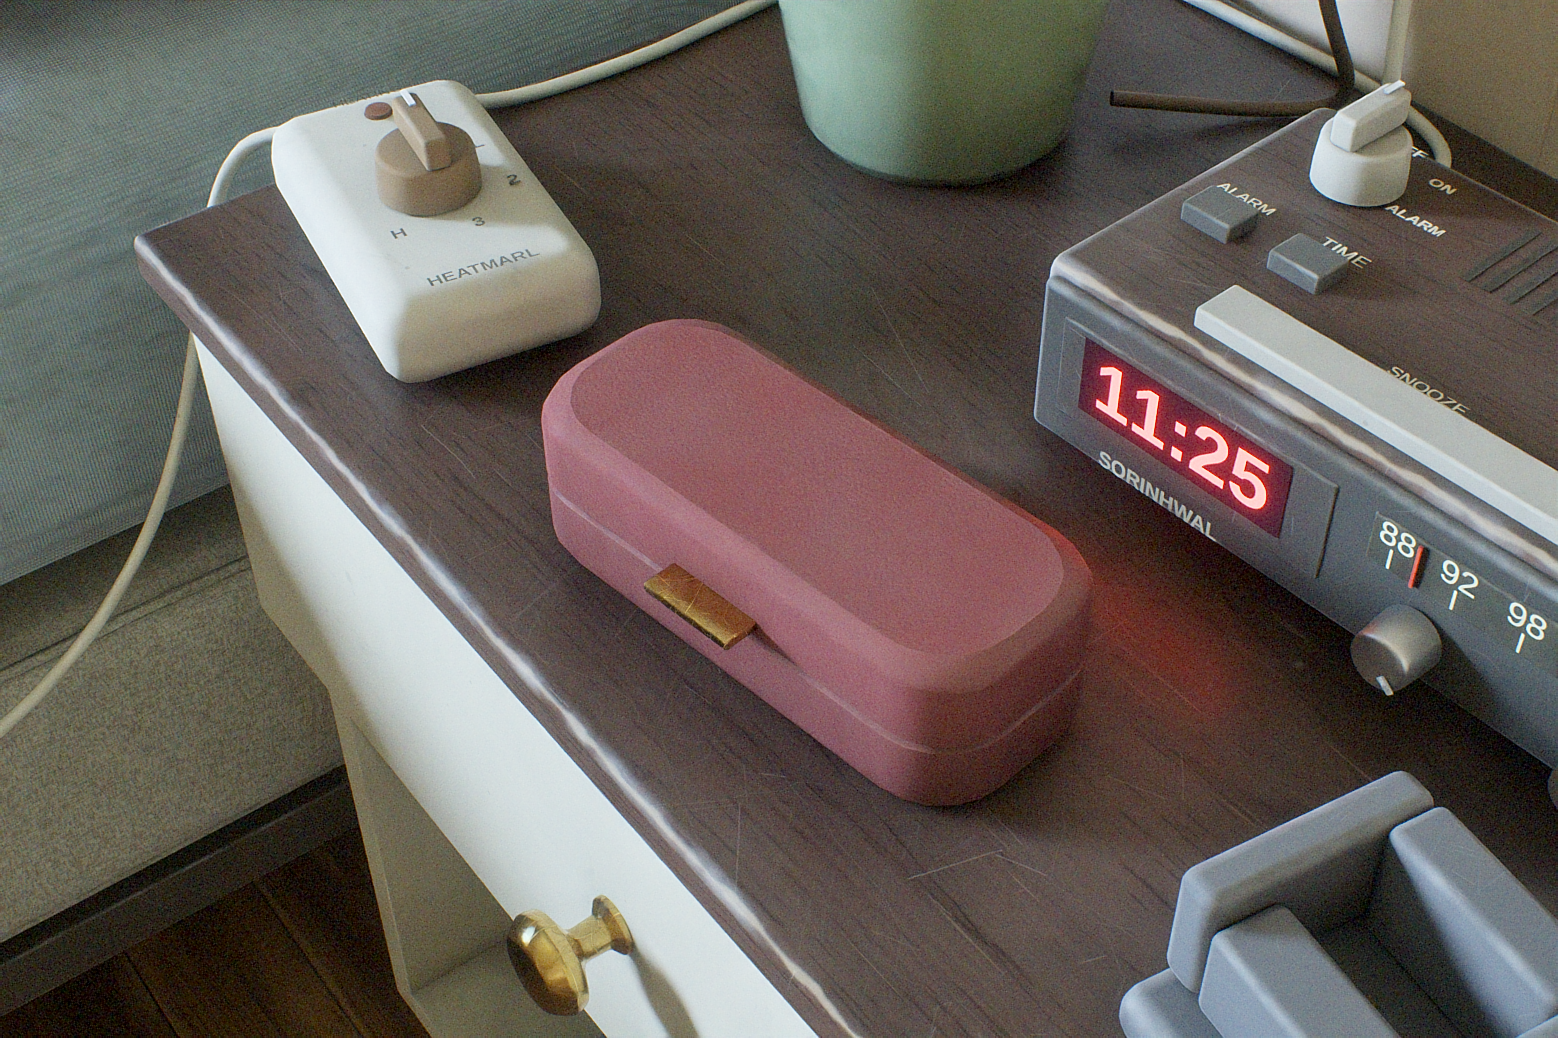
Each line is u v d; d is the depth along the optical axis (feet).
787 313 2.273
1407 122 2.524
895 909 1.699
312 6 2.845
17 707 2.833
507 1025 3.354
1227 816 1.765
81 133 2.658
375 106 2.354
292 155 2.311
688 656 1.905
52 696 3.025
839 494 1.808
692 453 1.849
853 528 1.777
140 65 2.737
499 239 2.176
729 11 2.708
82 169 2.648
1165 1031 1.555
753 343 1.969
